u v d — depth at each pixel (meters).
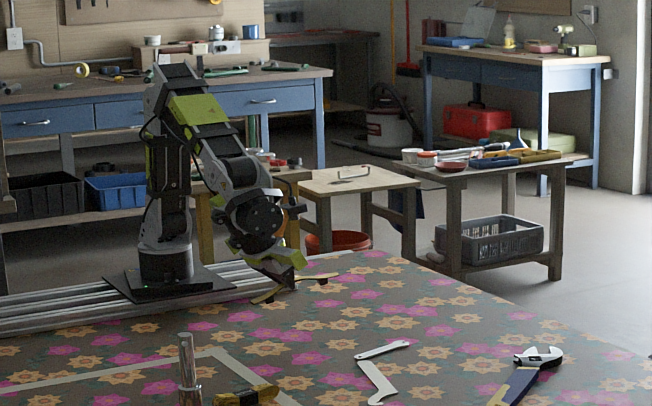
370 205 4.052
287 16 7.710
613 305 3.872
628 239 4.766
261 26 5.413
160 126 1.798
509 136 5.896
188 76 1.769
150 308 1.866
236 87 4.698
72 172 5.170
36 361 1.646
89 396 1.508
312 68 4.924
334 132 7.878
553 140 5.781
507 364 1.595
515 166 3.985
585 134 5.911
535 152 4.149
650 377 1.518
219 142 1.673
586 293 4.024
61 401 1.490
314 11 8.068
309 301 1.922
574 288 4.090
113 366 1.624
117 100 4.473
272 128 8.133
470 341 1.698
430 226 5.098
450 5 6.849
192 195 3.473
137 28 5.129
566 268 4.356
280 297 1.949
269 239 1.681
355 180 3.802
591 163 5.754
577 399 1.454
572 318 3.751
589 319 3.733
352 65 8.112
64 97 4.338
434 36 6.905
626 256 4.498
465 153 4.266
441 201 5.607
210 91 4.649
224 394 1.455
